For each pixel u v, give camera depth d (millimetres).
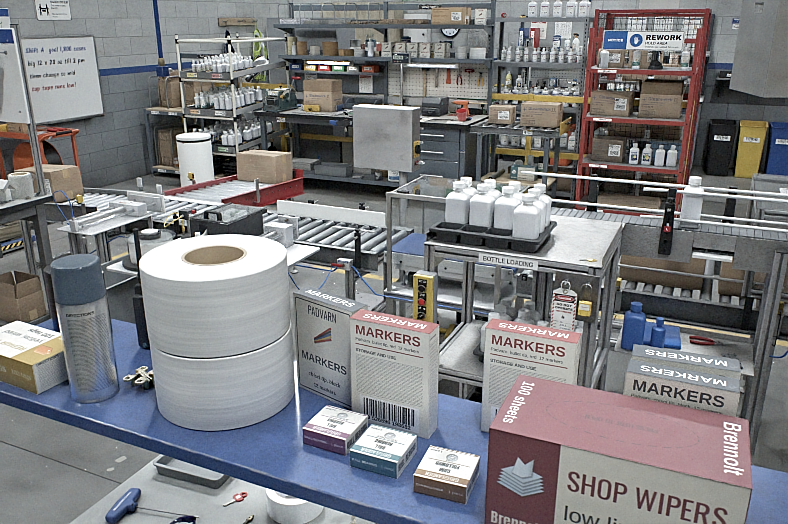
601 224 2619
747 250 2482
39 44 6994
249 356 886
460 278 3370
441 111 7069
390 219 3360
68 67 7337
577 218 2699
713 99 8699
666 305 2956
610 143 6412
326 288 4974
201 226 3410
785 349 4046
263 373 906
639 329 2626
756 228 2461
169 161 8417
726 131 8271
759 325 2670
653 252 2623
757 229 2461
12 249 5741
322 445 862
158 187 4603
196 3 8960
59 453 3092
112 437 923
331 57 7427
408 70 7398
